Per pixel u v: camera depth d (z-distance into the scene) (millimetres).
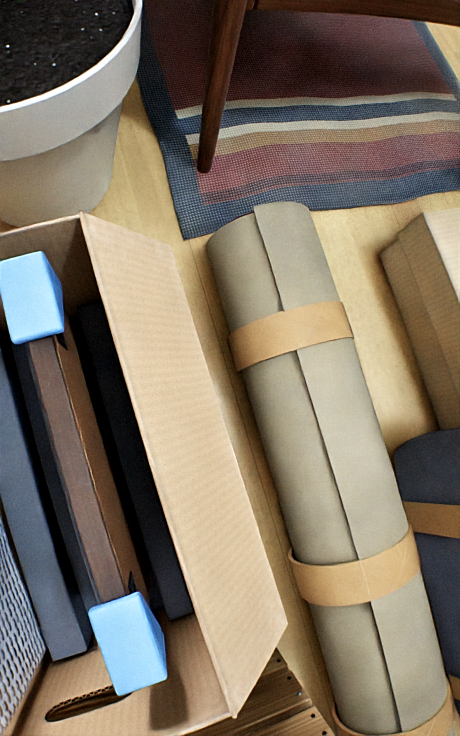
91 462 289
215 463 354
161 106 632
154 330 338
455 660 538
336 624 445
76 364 365
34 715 314
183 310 393
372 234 678
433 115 757
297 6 416
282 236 475
